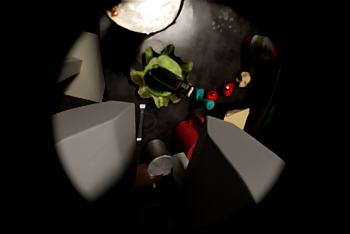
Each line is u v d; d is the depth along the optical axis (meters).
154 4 0.086
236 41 0.286
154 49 0.222
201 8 0.213
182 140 0.300
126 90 0.239
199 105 0.312
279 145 0.331
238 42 0.290
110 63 0.203
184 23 0.218
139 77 0.225
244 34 0.284
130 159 0.060
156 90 0.265
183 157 0.763
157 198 1.047
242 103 0.385
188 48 0.248
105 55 0.193
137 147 0.323
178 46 0.238
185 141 0.289
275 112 0.338
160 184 1.187
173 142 0.373
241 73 0.330
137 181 0.858
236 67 0.329
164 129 0.331
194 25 0.228
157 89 0.265
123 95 0.241
